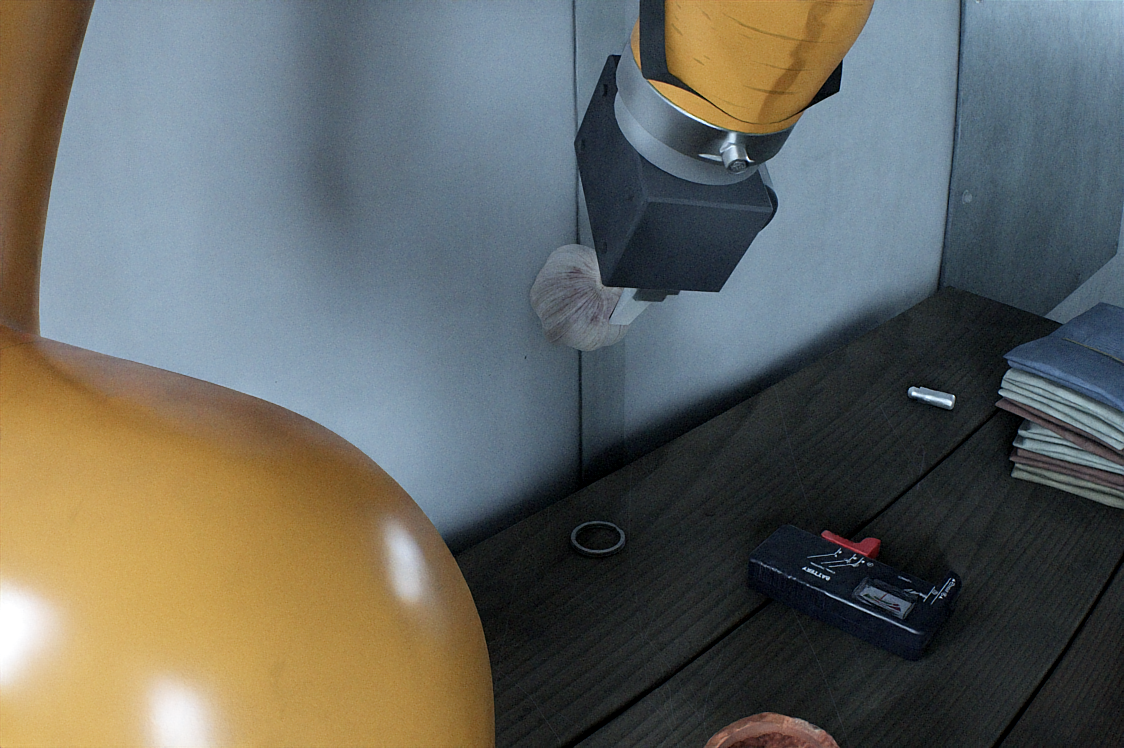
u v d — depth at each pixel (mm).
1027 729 404
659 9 339
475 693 122
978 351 783
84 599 98
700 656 476
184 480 106
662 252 411
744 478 622
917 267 999
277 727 98
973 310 863
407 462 596
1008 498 583
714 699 447
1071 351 594
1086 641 453
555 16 559
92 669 96
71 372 130
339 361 537
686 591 522
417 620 111
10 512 106
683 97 353
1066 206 1313
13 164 181
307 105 471
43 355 138
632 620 503
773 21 312
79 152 397
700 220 395
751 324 806
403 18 491
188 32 413
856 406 703
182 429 114
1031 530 550
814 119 778
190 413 118
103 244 421
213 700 96
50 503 105
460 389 607
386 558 112
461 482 633
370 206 518
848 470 625
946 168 982
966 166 1001
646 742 424
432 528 130
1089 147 1338
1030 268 1256
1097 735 389
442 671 113
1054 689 425
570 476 707
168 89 417
